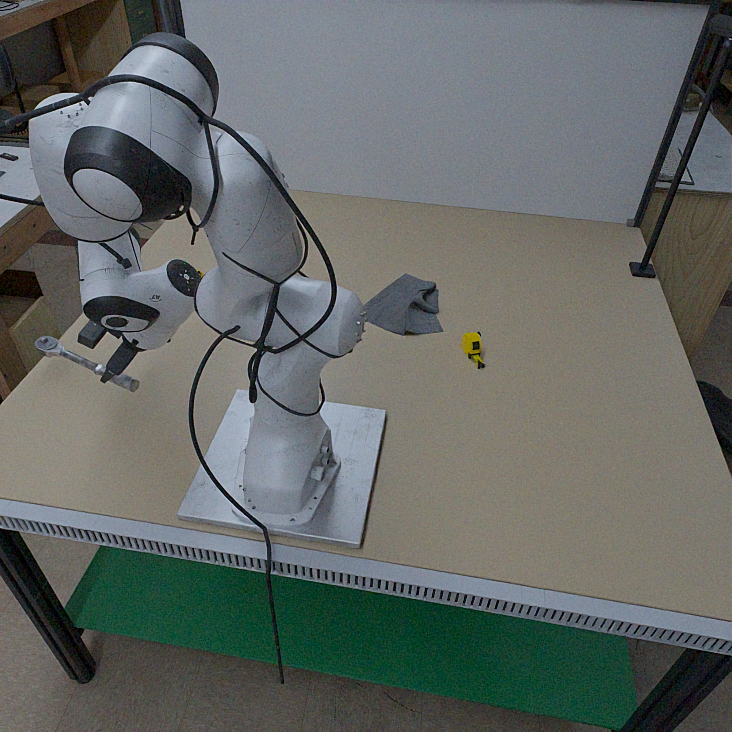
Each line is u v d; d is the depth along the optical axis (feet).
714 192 6.405
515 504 3.522
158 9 19.796
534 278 5.381
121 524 3.354
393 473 3.667
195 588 5.200
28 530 3.459
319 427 3.420
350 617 5.046
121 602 5.088
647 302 5.145
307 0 5.404
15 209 5.620
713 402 8.171
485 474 3.683
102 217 2.388
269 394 3.096
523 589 3.131
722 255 6.889
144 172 1.889
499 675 4.733
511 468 3.725
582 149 5.825
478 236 5.931
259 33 5.645
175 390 4.159
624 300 5.158
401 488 3.584
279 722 5.140
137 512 3.404
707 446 3.915
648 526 3.437
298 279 2.846
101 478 3.575
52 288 9.881
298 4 5.436
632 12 5.064
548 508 3.508
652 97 5.443
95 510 3.406
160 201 1.972
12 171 6.233
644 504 3.551
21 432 3.829
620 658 4.863
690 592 3.140
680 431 4.009
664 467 3.770
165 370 4.311
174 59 2.052
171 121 1.971
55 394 4.095
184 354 4.450
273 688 5.342
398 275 5.353
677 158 6.999
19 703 5.201
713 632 2.994
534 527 3.407
